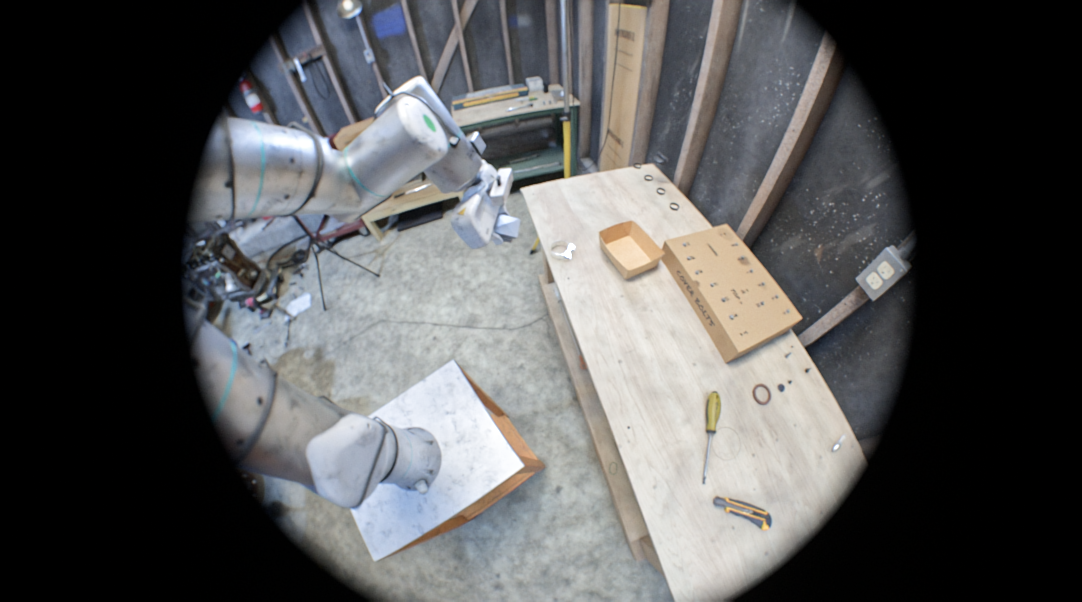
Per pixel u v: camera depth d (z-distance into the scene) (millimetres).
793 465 490
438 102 398
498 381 1478
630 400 644
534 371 1504
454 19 1886
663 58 1044
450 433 623
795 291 769
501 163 2320
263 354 1582
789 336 698
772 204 757
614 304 812
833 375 646
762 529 411
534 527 1032
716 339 698
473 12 1885
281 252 2274
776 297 692
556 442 1272
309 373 1505
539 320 1695
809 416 552
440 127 380
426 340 1644
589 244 960
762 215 788
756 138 764
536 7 1979
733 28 644
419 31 1872
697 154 1041
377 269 2026
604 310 802
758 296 704
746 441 548
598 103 1824
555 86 2067
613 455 1038
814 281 688
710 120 921
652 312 788
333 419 260
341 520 995
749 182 856
